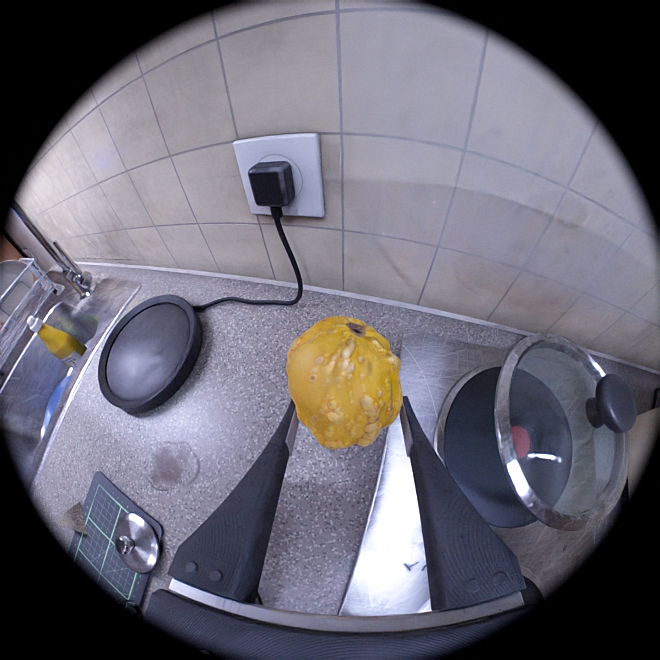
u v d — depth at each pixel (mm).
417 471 91
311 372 103
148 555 133
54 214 303
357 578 138
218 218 260
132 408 217
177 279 364
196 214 260
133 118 146
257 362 269
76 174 210
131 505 166
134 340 276
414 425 111
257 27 83
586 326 215
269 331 293
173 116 149
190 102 138
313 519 176
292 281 327
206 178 213
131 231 312
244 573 51
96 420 223
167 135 168
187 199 241
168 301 312
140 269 396
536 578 104
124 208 268
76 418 221
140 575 122
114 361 257
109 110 133
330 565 151
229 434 223
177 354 260
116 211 275
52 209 289
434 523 65
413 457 99
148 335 279
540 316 239
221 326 301
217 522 66
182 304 303
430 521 67
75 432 209
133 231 311
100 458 195
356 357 106
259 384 254
